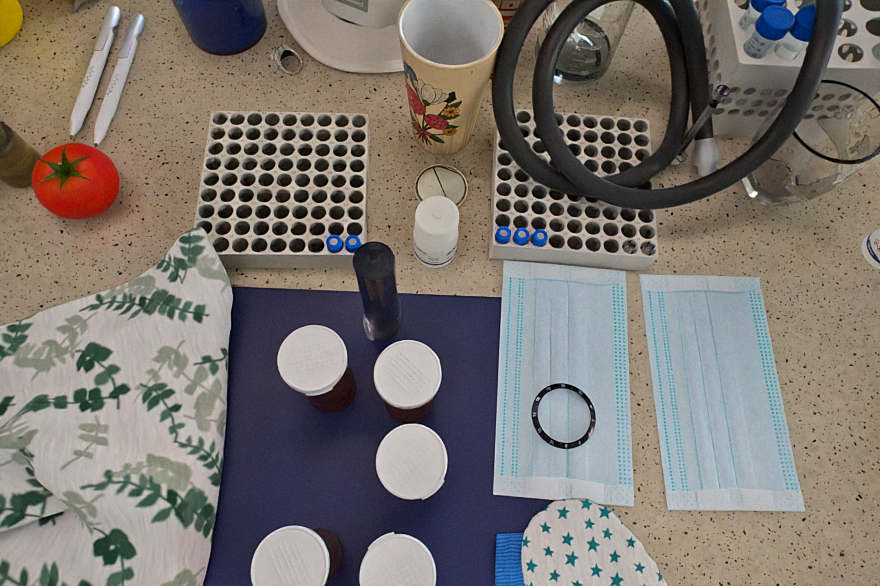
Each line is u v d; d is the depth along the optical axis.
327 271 0.474
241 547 0.398
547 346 0.455
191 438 0.396
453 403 0.439
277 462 0.419
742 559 0.411
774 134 0.425
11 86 0.524
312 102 0.532
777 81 0.470
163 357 0.425
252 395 0.435
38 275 0.463
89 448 0.381
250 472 0.416
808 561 0.412
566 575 0.396
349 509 0.410
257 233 0.470
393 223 0.492
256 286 0.467
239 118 0.499
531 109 0.539
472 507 0.414
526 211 0.486
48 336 0.441
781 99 0.489
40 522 0.398
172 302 0.428
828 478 0.433
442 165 0.508
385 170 0.510
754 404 0.449
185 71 0.538
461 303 0.467
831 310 0.480
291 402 0.434
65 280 0.462
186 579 0.370
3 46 0.539
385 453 0.335
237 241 0.456
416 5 0.430
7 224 0.477
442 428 0.432
